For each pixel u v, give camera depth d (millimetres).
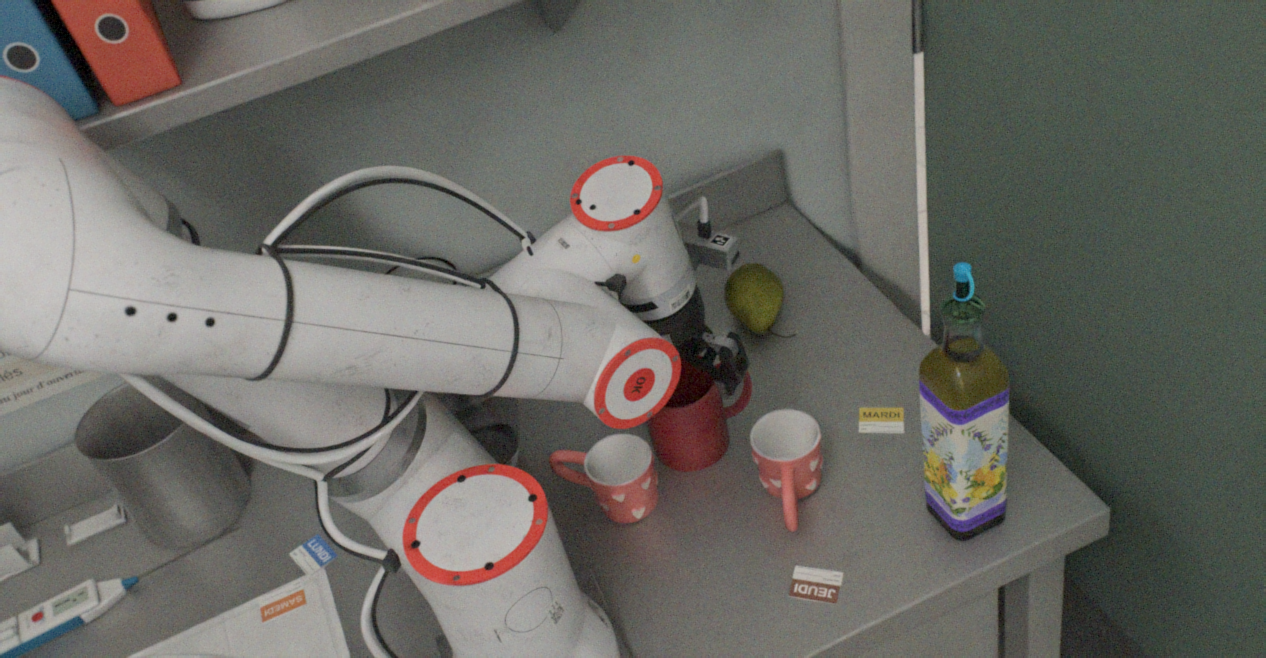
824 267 1440
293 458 890
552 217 1438
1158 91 1161
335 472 974
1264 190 1096
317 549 1263
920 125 3153
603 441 1209
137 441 1327
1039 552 1116
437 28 943
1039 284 1490
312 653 1169
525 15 1275
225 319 693
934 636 1154
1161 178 1208
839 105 1515
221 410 905
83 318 656
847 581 1113
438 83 1280
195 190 1243
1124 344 1384
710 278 1466
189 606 1245
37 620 1242
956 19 1412
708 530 1185
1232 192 1131
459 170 1350
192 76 912
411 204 1351
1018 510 1136
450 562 921
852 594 1102
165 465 1227
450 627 962
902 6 1451
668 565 1163
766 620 1099
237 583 1254
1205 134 1130
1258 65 1044
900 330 1338
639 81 1377
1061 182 1359
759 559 1149
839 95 1506
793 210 1533
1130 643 1684
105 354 671
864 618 1082
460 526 946
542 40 1299
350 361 756
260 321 707
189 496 1262
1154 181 1219
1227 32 1059
